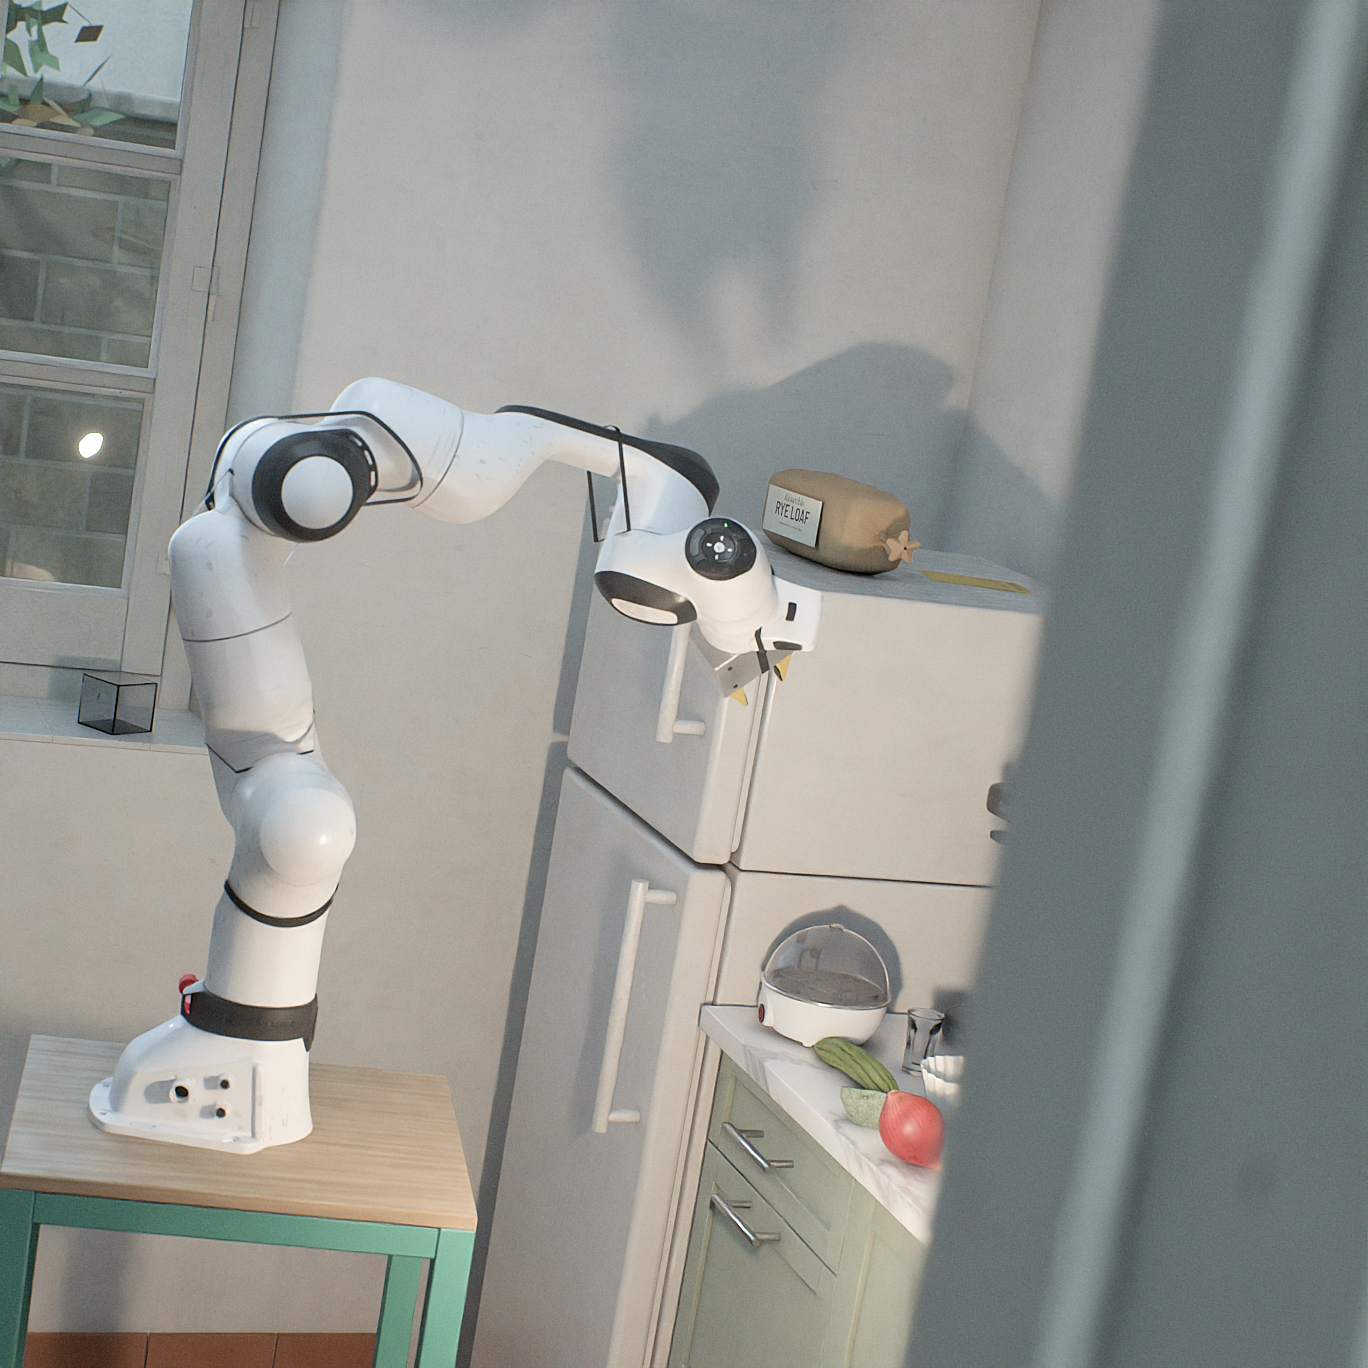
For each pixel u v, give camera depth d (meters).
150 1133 2.615
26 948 3.889
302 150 3.839
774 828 3.395
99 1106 2.655
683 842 3.409
